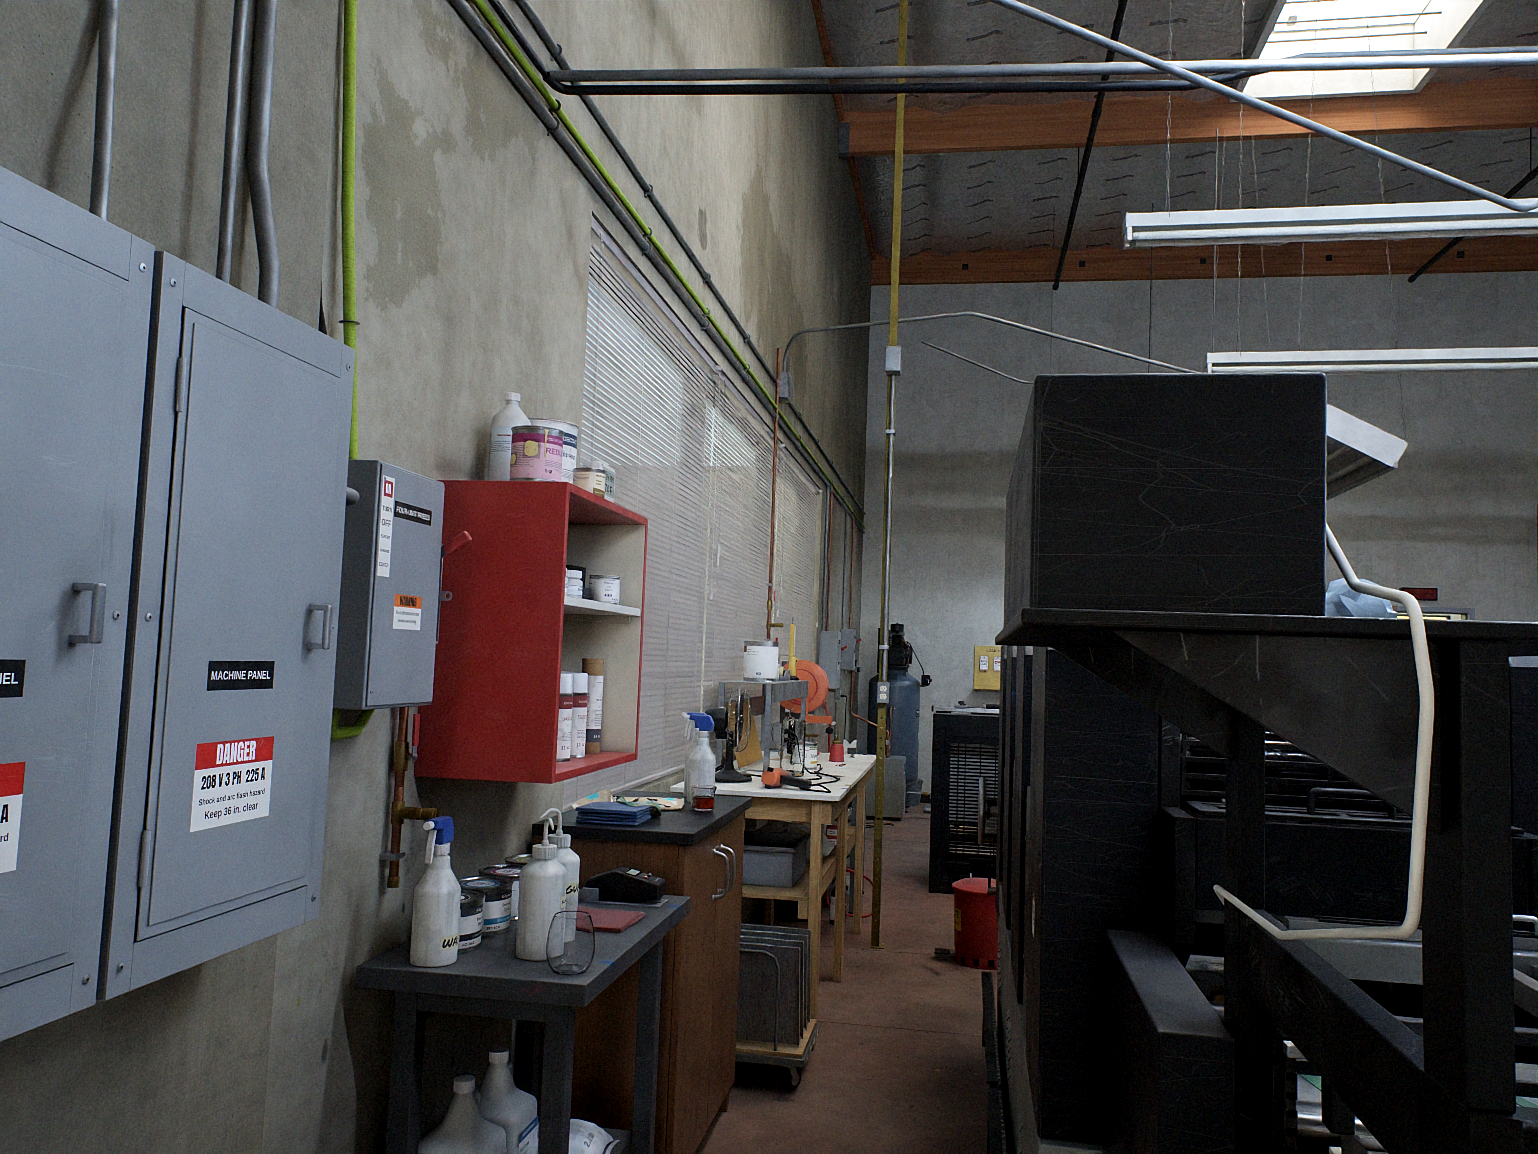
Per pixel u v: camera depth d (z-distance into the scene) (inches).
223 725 54.59
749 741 220.44
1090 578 34.21
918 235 467.91
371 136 85.93
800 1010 156.72
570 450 108.89
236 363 54.89
